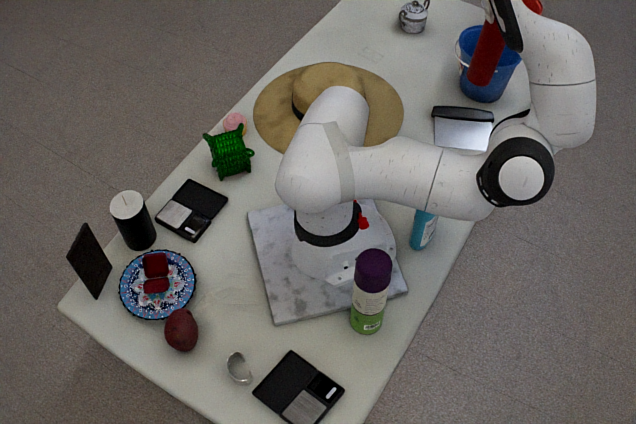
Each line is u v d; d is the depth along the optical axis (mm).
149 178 2371
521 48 809
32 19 3120
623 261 2123
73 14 3108
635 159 2435
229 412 1087
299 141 957
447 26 1774
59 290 2063
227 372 1136
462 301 2043
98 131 2534
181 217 1332
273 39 2885
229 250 1302
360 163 935
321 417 1069
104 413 1792
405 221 1345
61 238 2199
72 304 1218
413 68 1651
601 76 2765
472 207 928
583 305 2018
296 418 1064
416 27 1725
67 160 2437
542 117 854
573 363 1887
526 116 910
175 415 1801
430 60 1674
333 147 939
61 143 2497
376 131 1493
